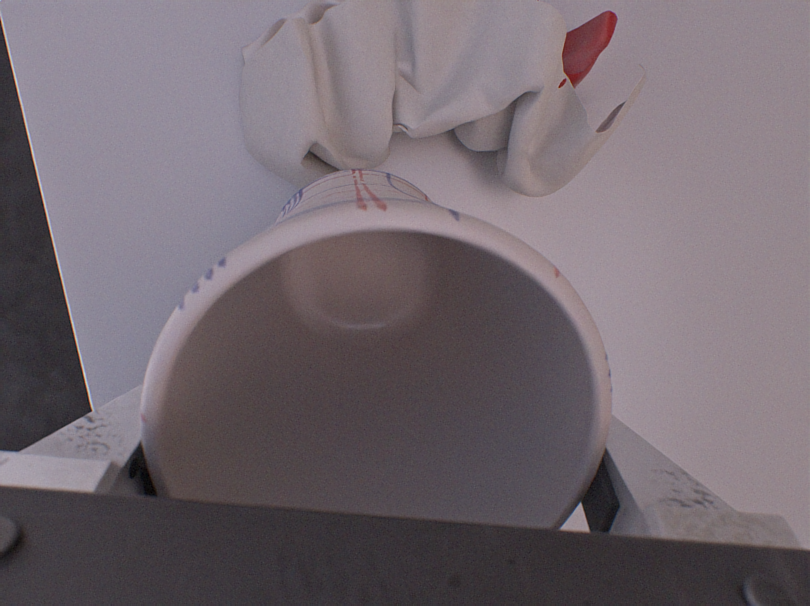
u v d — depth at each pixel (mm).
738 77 258
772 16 255
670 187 263
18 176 1146
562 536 77
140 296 262
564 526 284
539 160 214
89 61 248
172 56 249
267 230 94
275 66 215
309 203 135
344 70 213
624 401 276
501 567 72
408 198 114
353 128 219
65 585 65
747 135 261
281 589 67
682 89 258
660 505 100
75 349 1196
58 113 250
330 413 168
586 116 197
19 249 1165
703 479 283
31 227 1160
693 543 78
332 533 74
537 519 120
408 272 203
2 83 1122
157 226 258
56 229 257
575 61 222
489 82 200
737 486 284
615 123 208
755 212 266
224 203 258
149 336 264
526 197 262
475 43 206
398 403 174
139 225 258
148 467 105
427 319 200
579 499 116
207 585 67
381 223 92
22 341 1190
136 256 259
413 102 217
